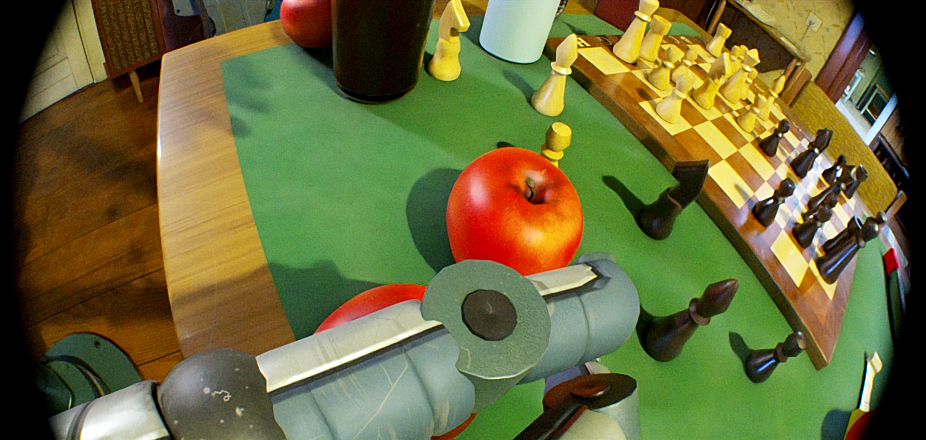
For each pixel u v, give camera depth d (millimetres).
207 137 232
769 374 189
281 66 287
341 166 236
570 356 54
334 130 253
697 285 234
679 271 238
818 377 205
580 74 338
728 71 318
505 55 335
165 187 203
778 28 1528
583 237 239
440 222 226
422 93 292
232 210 205
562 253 172
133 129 1159
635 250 241
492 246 167
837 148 702
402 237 215
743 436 174
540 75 340
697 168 209
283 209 211
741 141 341
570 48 262
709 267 246
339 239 207
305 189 222
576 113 315
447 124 275
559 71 277
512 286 53
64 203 910
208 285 177
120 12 874
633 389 56
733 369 201
